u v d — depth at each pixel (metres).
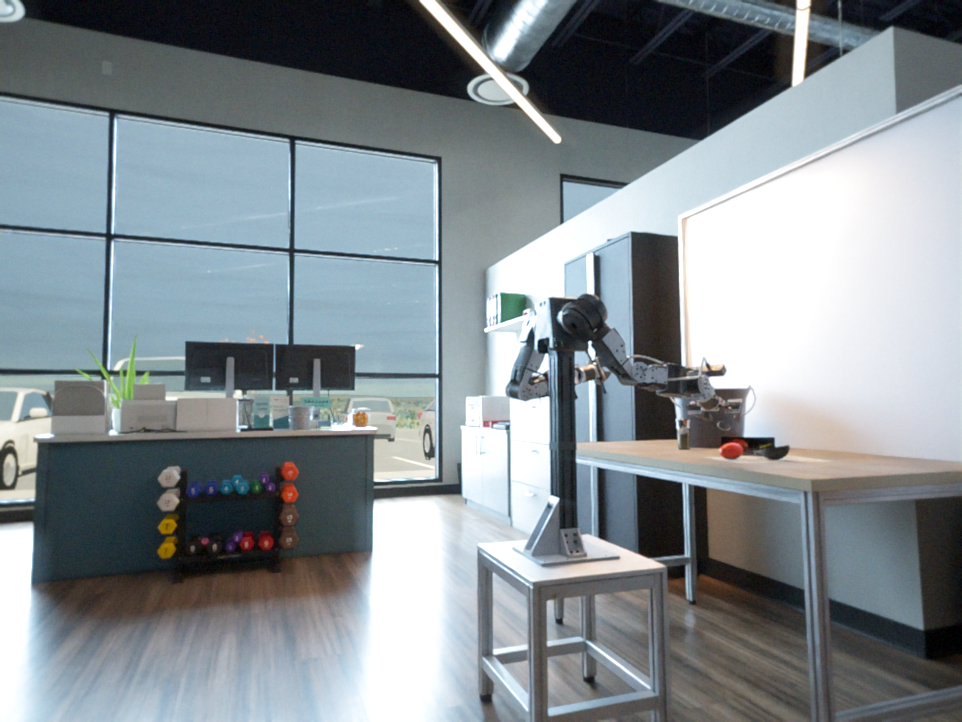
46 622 2.700
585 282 3.692
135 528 3.473
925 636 2.255
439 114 6.591
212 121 5.790
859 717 1.405
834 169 2.205
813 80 2.738
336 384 4.358
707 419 1.959
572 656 2.262
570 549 1.811
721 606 2.811
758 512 2.983
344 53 6.272
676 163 3.612
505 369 6.035
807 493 1.424
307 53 6.141
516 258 5.823
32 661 2.292
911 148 1.948
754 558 3.004
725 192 3.229
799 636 2.456
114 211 5.517
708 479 1.727
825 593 1.397
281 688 2.033
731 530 3.148
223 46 5.869
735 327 2.647
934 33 7.755
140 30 5.630
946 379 1.836
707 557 3.291
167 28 5.709
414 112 6.494
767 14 5.054
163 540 3.517
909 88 2.421
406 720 1.818
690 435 2.397
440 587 3.118
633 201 4.017
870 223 2.071
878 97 2.453
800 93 2.800
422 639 2.435
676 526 3.234
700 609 2.770
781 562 2.852
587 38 7.309
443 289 6.480
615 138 7.361
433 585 3.154
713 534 3.270
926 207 1.901
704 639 2.422
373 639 2.440
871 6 7.375
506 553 1.857
